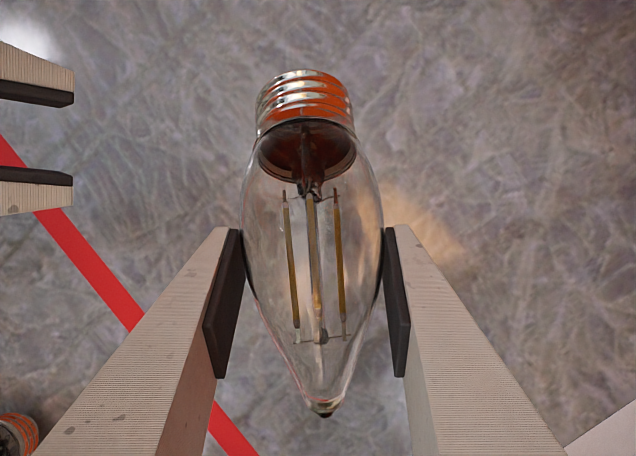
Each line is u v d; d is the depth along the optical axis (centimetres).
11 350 25.5
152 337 8.3
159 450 6.6
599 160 22.4
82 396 7.3
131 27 23.6
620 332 22.9
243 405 24.7
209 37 23.3
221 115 23.6
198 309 8.8
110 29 23.7
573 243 22.8
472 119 22.7
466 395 7.2
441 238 23.2
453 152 22.9
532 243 22.9
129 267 24.6
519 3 22.1
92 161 24.3
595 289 22.8
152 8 23.4
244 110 23.5
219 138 23.7
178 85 23.6
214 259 10.1
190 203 24.1
